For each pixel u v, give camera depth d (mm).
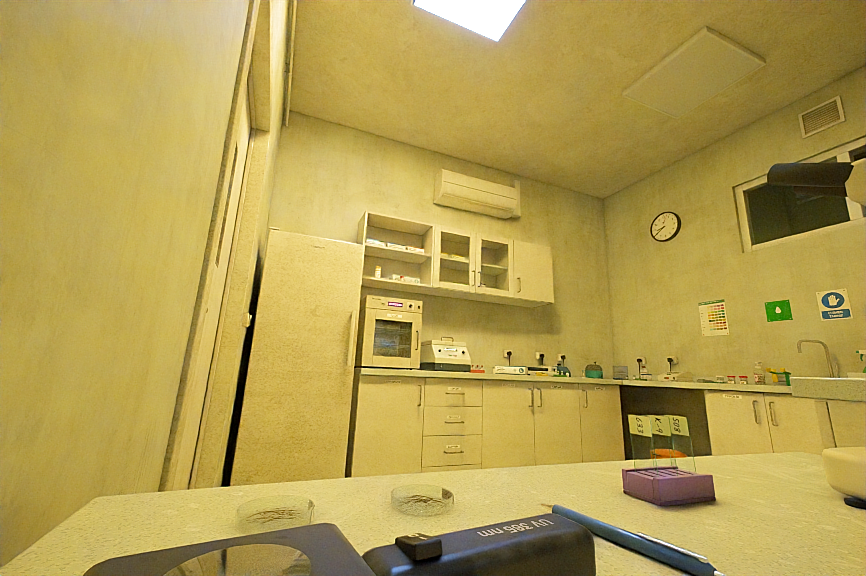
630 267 4086
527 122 3262
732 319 3126
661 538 288
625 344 4023
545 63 2654
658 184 3906
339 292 2419
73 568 217
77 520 282
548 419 2899
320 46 2591
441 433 2542
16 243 241
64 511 354
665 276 3706
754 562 257
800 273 2767
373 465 2332
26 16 227
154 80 420
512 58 2623
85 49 287
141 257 449
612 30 2395
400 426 2443
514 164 3904
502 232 3869
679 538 290
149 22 391
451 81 2844
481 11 2254
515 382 2848
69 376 326
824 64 2609
